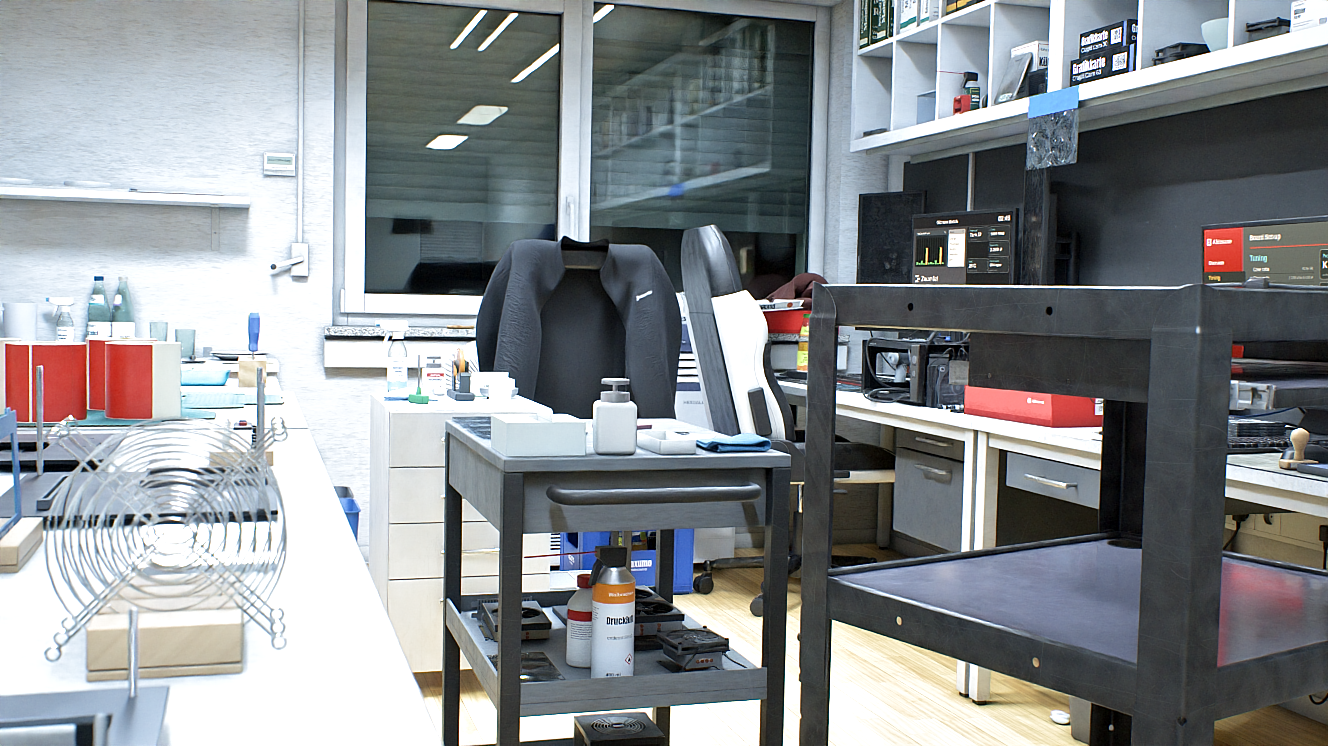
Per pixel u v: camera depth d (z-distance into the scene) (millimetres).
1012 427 3231
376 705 591
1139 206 4017
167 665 625
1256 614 1590
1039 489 3163
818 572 1715
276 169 4866
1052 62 3954
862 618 1652
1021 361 1502
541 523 1944
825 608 1705
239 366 3411
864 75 5248
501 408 3430
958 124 4478
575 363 4278
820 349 1706
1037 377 1484
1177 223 3852
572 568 4614
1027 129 4483
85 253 4711
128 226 4747
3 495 1092
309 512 1101
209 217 4826
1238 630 1510
